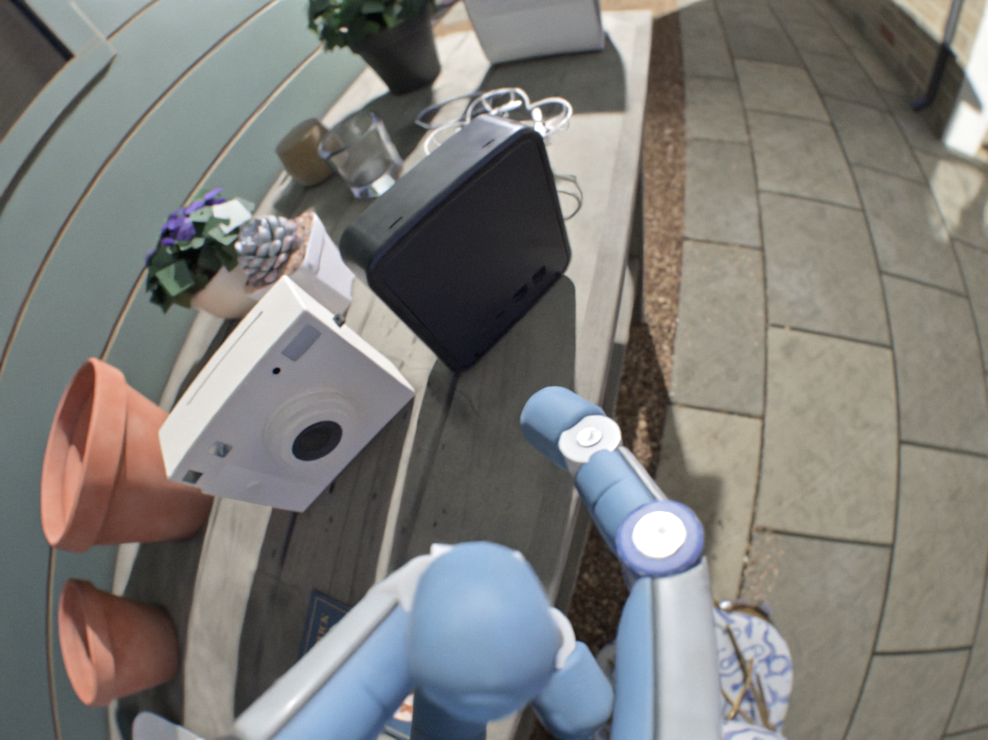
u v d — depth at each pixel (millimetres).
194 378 384
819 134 1273
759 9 1797
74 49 154
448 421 269
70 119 199
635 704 52
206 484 193
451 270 203
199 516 293
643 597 65
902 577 702
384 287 179
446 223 180
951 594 608
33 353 234
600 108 352
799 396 980
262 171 478
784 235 1163
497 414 261
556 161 336
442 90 456
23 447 225
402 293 189
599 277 277
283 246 265
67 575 264
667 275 1240
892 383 891
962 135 930
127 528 220
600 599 961
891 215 1053
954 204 959
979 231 882
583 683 80
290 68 457
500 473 246
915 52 969
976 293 838
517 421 255
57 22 112
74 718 202
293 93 480
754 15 1768
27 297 218
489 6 351
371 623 61
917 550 709
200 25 294
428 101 453
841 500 846
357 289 344
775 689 554
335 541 260
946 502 713
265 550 274
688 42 1750
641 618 63
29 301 220
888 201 1074
